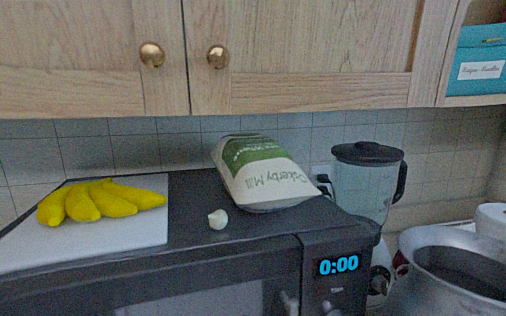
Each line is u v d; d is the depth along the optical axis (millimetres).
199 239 380
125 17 362
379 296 631
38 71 349
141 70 375
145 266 329
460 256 400
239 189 389
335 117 819
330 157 853
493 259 376
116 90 374
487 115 961
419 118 896
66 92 361
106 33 361
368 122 852
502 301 391
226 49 368
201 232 398
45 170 663
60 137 652
